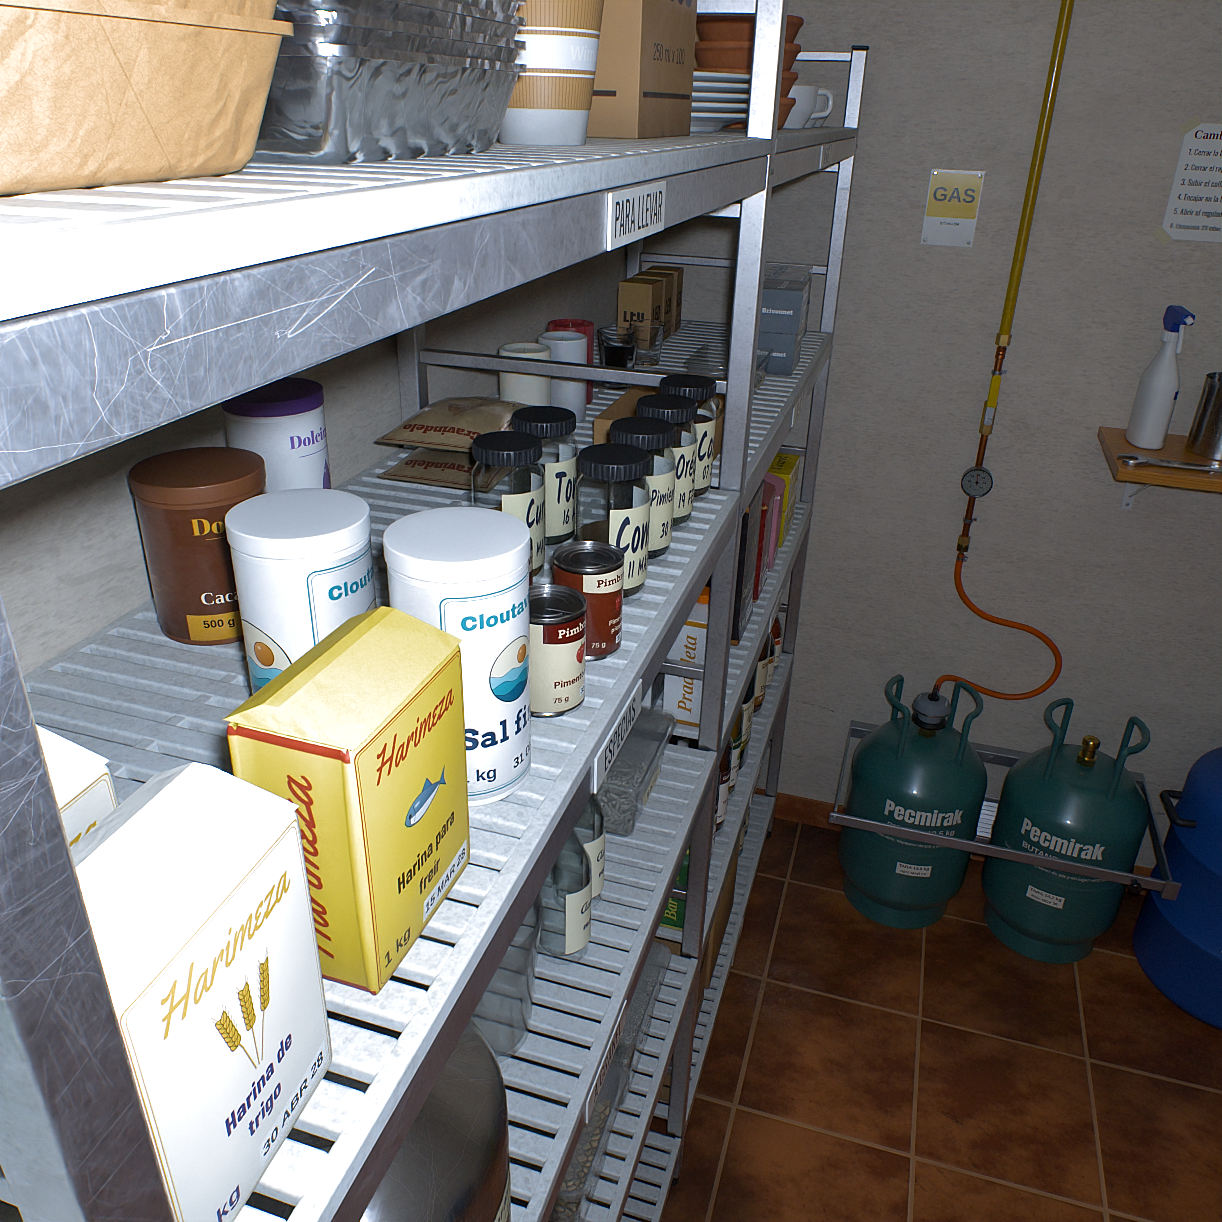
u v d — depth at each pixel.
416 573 0.570
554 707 0.734
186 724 0.728
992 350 2.059
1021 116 1.871
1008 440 2.123
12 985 0.231
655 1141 1.698
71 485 0.792
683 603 0.959
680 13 0.903
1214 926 2.011
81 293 0.219
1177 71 1.769
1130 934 2.347
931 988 2.190
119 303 0.233
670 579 0.958
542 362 1.199
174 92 0.315
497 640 0.596
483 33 0.508
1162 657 2.216
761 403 1.533
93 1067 0.262
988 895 2.302
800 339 1.747
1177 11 1.733
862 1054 2.032
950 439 2.159
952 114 1.904
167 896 0.346
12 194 0.280
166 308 0.247
